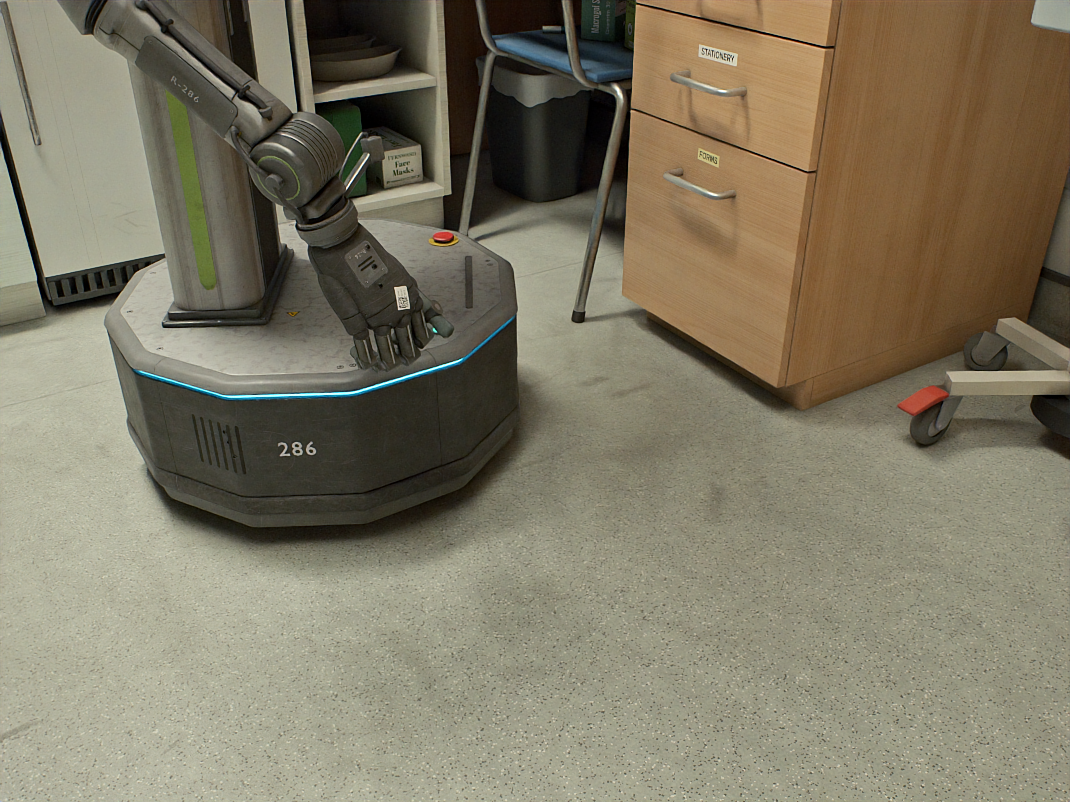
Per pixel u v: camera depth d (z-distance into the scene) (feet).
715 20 4.806
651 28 5.226
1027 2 4.852
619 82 5.823
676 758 3.389
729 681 3.690
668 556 4.312
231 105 3.095
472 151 7.130
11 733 3.481
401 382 4.072
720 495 4.695
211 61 3.057
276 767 3.360
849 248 4.957
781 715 3.549
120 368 4.458
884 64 4.510
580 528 4.482
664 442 5.090
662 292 5.782
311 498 4.200
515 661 3.781
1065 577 4.180
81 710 3.573
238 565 4.266
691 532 4.455
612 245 7.397
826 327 5.141
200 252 4.202
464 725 3.516
